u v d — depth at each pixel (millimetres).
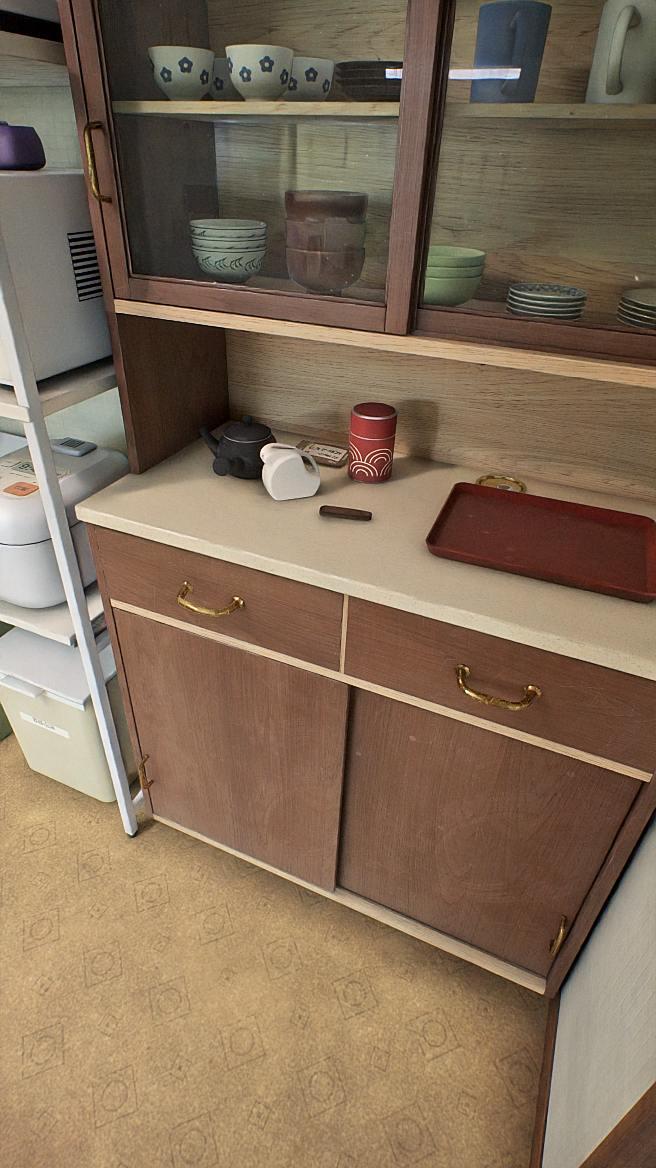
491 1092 1049
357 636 861
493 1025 1130
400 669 860
